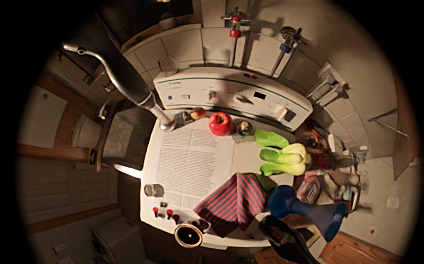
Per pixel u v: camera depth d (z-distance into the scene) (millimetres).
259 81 196
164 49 127
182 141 319
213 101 303
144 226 1216
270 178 315
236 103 295
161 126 296
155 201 312
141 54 105
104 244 383
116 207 1106
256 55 157
